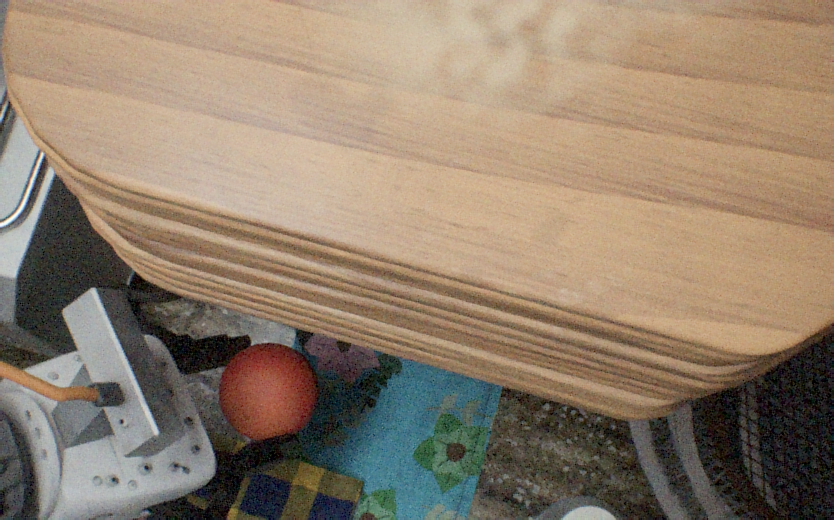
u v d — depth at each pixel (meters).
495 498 1.065
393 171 0.485
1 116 0.814
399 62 0.494
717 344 0.469
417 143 0.487
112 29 0.499
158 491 0.790
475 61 0.494
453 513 1.062
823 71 0.491
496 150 0.486
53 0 0.502
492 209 0.481
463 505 1.063
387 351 0.660
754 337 0.469
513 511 1.062
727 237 0.477
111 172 0.487
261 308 0.647
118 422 0.714
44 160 0.816
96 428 0.757
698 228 0.478
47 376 0.788
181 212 0.494
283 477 1.059
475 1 0.499
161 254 0.574
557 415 1.079
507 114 0.489
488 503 1.064
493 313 0.517
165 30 0.499
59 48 0.498
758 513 1.035
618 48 0.494
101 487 0.770
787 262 0.475
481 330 0.559
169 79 0.494
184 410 0.822
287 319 0.658
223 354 0.886
